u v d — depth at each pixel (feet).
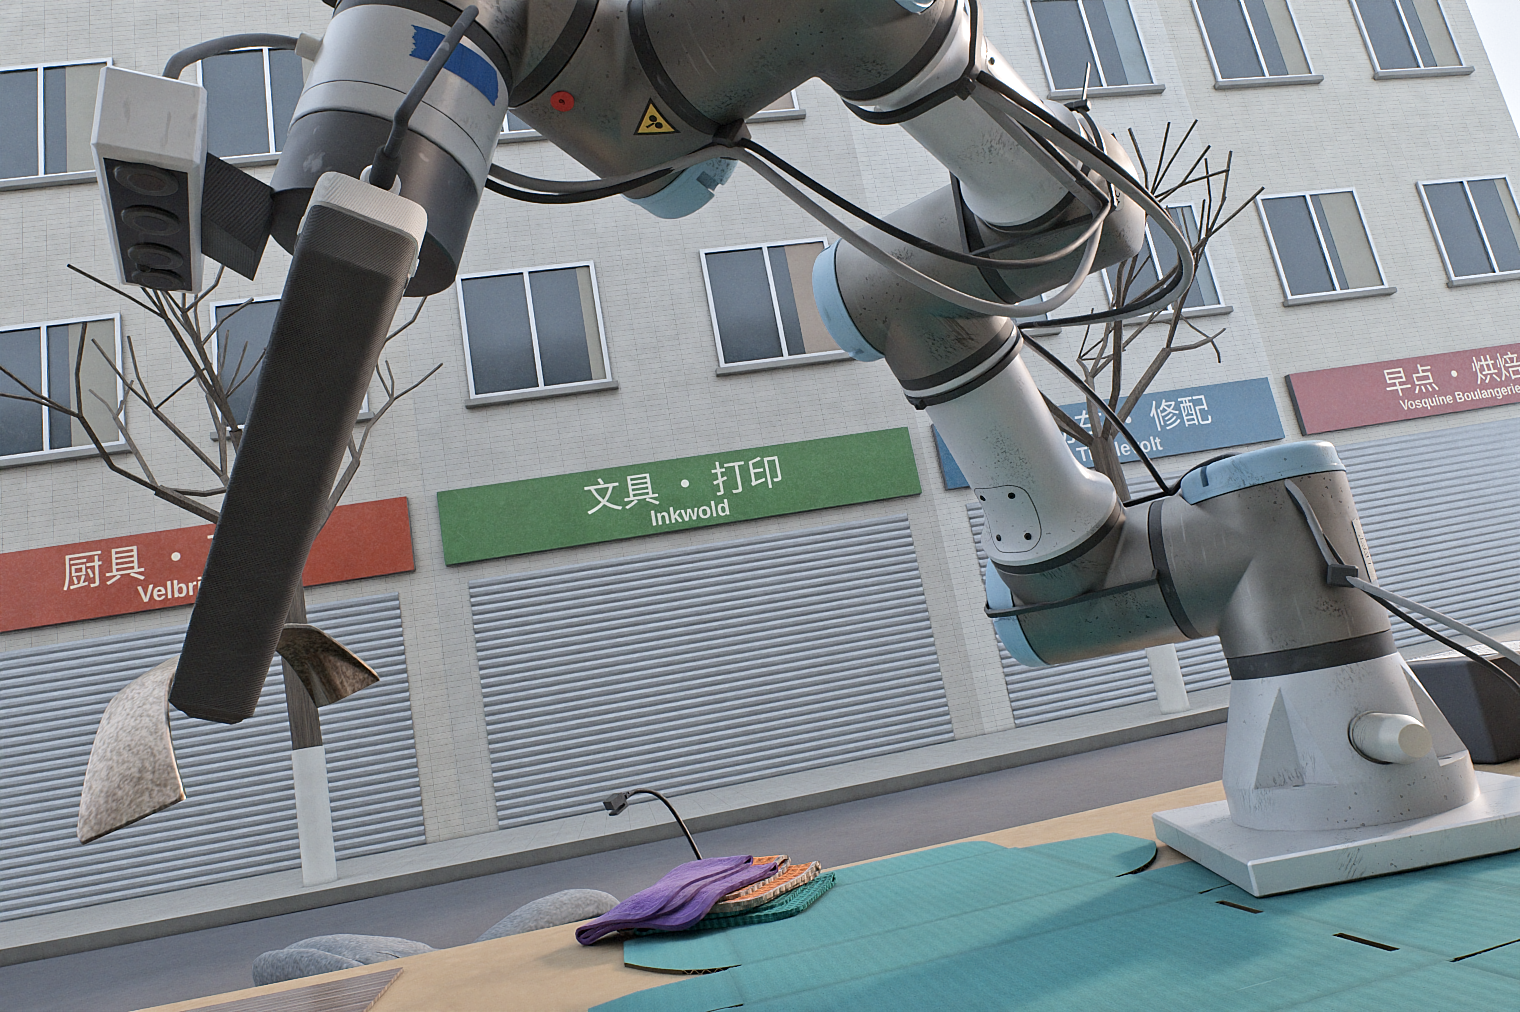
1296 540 1.767
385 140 0.972
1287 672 1.758
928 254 1.702
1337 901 1.442
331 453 0.774
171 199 0.885
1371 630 1.735
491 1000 1.835
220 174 0.944
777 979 1.604
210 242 0.973
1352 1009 1.054
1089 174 1.510
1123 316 1.696
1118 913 1.616
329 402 0.770
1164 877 1.788
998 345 1.813
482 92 1.057
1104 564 1.956
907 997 1.392
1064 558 1.943
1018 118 1.251
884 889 2.148
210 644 0.738
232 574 0.745
